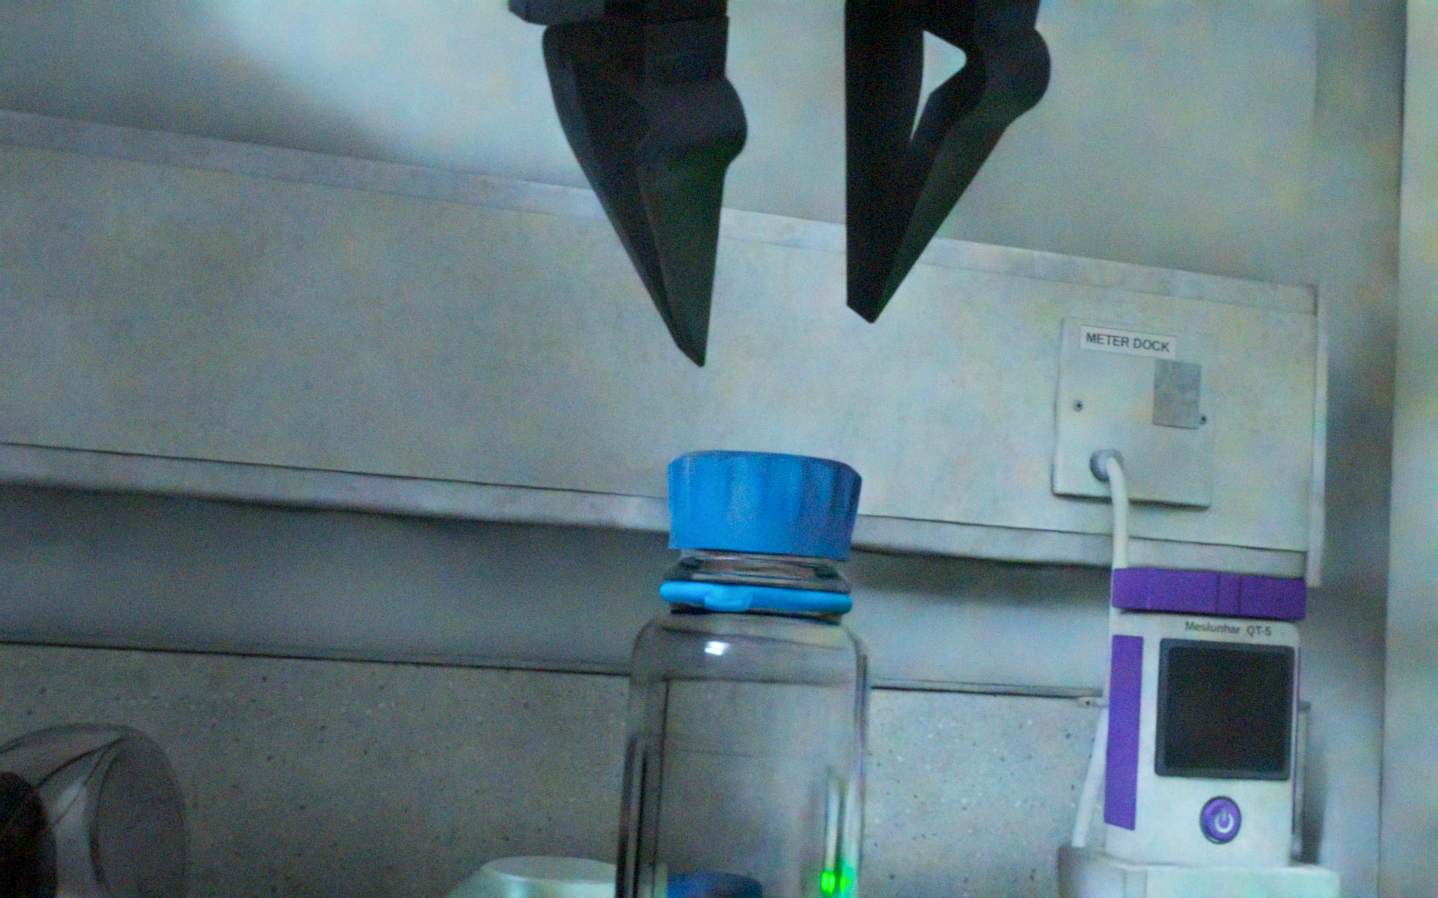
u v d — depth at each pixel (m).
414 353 0.660
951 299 0.729
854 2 0.393
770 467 0.434
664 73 0.323
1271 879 0.552
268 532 0.675
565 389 0.676
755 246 0.704
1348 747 0.823
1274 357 0.775
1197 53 0.815
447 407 0.662
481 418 0.666
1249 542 0.766
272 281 0.645
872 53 0.392
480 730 0.684
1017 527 0.732
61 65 0.662
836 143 0.757
